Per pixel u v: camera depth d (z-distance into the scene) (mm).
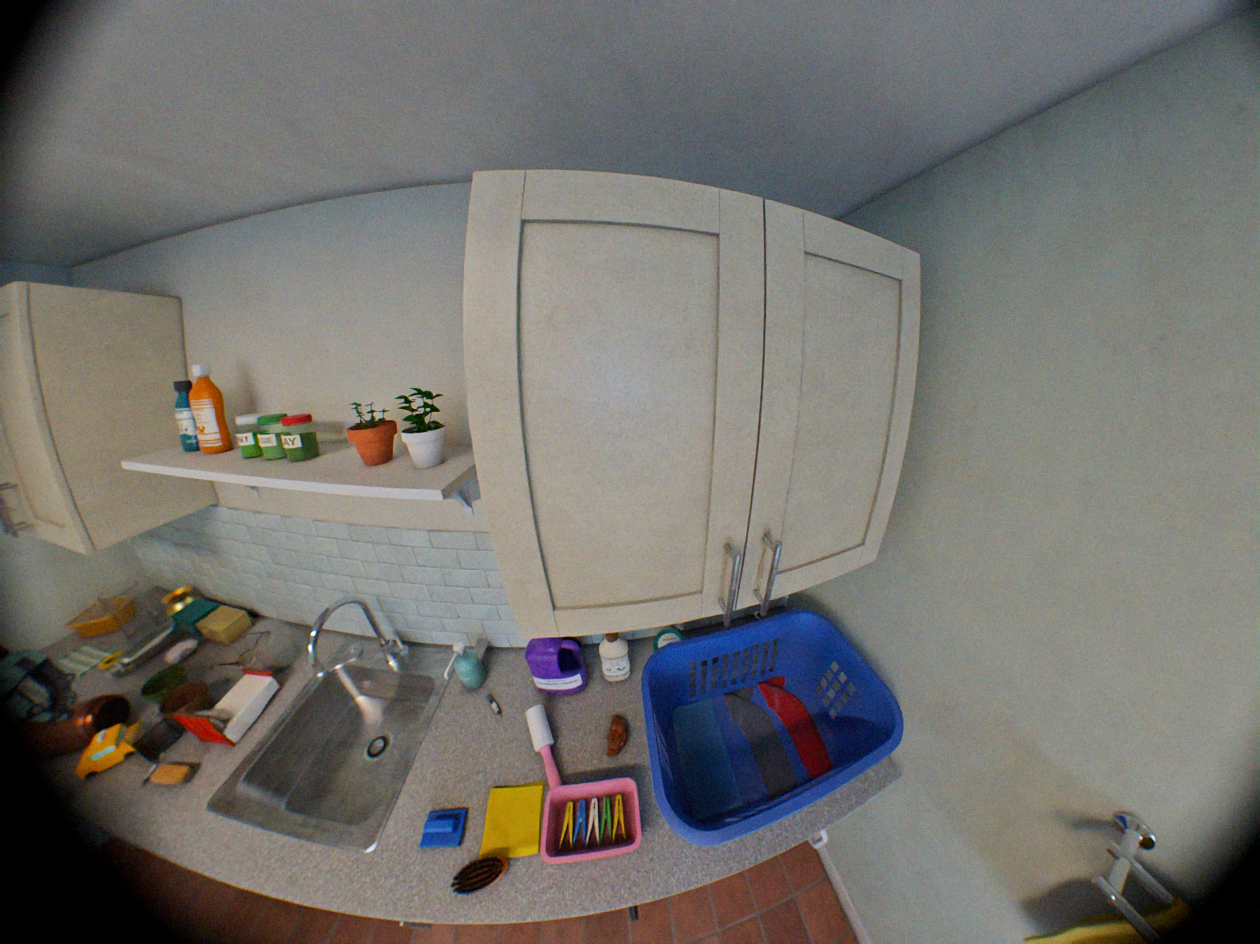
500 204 249
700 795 325
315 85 163
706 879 185
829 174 473
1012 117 205
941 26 142
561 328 294
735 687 574
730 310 327
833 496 427
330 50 134
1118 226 136
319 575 486
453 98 268
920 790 253
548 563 329
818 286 360
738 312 330
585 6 179
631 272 302
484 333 267
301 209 373
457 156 395
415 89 233
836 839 359
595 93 309
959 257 364
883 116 295
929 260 425
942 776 232
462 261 513
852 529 458
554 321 291
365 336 475
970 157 298
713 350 338
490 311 266
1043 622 199
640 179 279
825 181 500
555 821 256
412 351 512
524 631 327
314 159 275
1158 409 118
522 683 557
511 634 658
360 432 367
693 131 398
